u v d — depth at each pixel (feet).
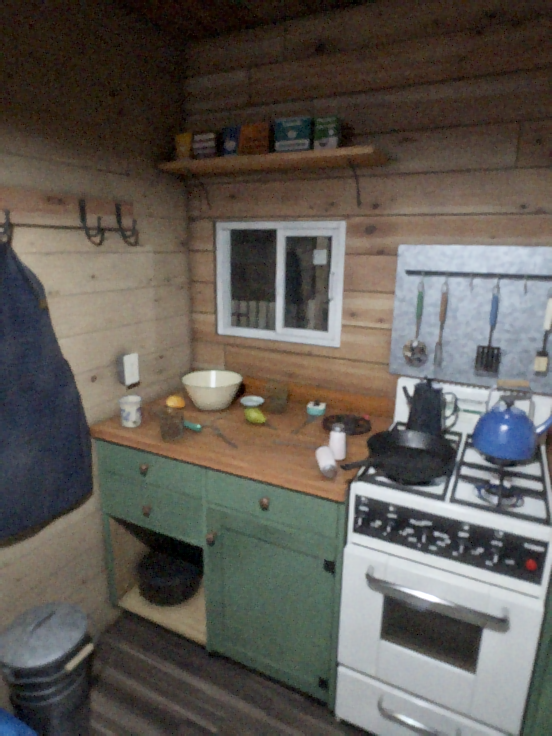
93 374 5.513
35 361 4.487
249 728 5.006
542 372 5.084
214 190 6.439
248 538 4.933
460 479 4.452
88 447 5.329
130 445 5.290
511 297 5.056
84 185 5.059
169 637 6.160
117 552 6.170
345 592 4.414
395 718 4.523
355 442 5.207
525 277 4.817
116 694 5.361
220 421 5.766
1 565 4.739
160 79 5.874
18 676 4.289
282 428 5.575
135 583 6.586
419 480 4.121
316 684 4.936
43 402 4.668
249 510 4.811
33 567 5.092
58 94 4.642
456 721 4.223
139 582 6.647
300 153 5.087
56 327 4.973
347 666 4.731
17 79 4.255
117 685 5.471
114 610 6.366
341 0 5.051
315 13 5.359
